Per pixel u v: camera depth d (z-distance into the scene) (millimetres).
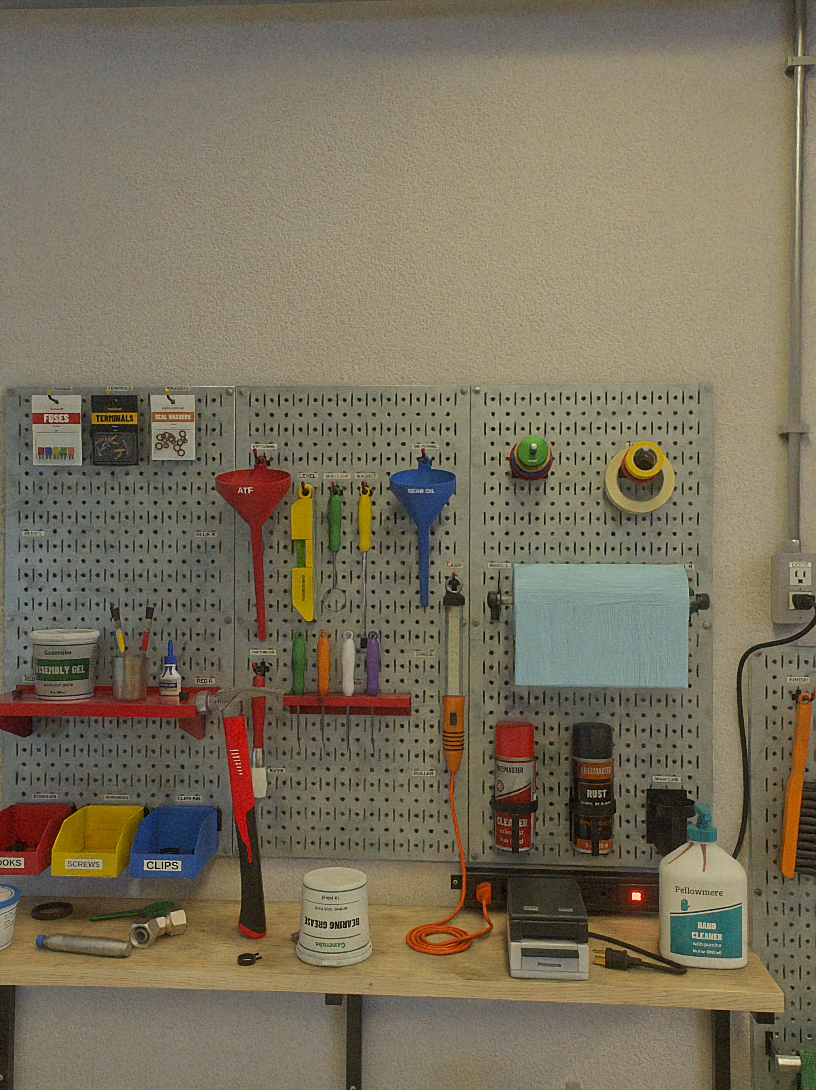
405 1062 1771
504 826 1672
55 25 1821
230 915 1716
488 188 1766
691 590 1643
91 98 1816
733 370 1736
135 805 1779
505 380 1763
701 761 1719
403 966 1509
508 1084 1758
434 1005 1768
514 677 1741
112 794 1790
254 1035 1790
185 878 1800
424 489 1625
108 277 1813
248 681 1774
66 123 1819
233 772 1621
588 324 1753
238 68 1798
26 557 1803
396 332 1777
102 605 1793
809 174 1728
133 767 1788
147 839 1714
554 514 1737
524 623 1583
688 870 1520
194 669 1781
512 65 1764
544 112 1760
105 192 1814
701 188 1741
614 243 1751
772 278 1732
